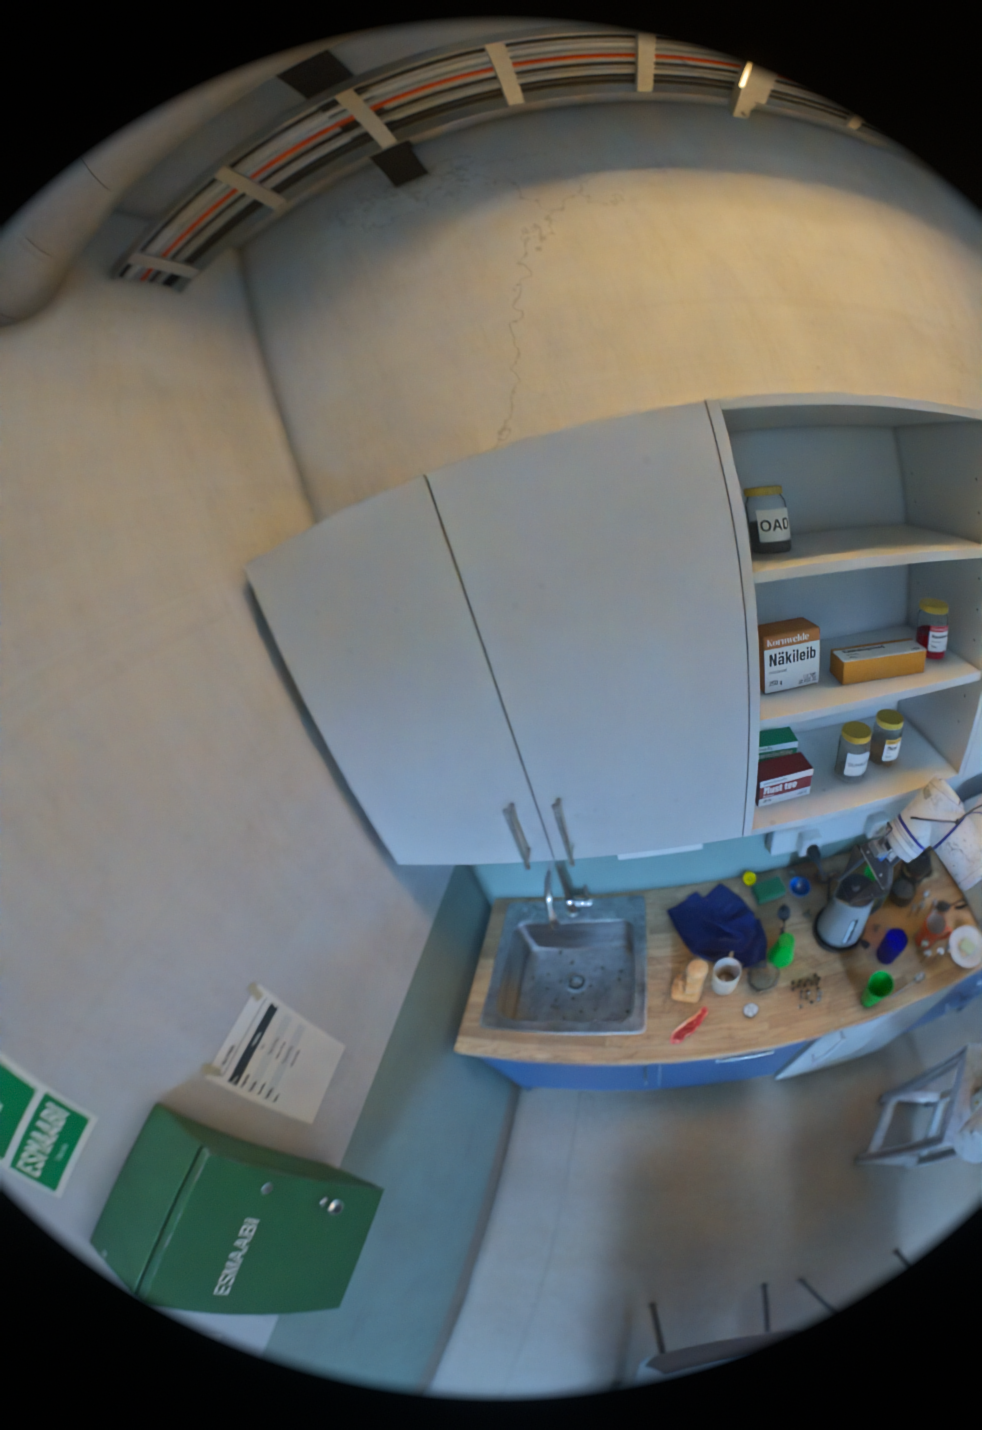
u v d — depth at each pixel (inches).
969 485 12.72
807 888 39.68
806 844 37.56
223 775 23.16
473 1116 38.72
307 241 19.56
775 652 23.97
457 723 27.78
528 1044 36.30
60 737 12.80
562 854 32.10
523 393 26.94
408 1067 31.63
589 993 45.74
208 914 19.30
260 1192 8.39
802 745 32.63
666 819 28.26
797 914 38.16
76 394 10.79
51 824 11.43
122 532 16.66
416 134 7.53
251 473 27.44
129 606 17.50
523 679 25.16
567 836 30.96
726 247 15.37
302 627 26.59
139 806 16.86
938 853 17.71
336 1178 13.83
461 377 26.96
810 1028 25.56
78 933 11.02
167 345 16.45
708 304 19.30
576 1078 42.73
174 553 20.68
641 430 16.85
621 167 12.17
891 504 21.95
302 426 30.88
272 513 29.98
